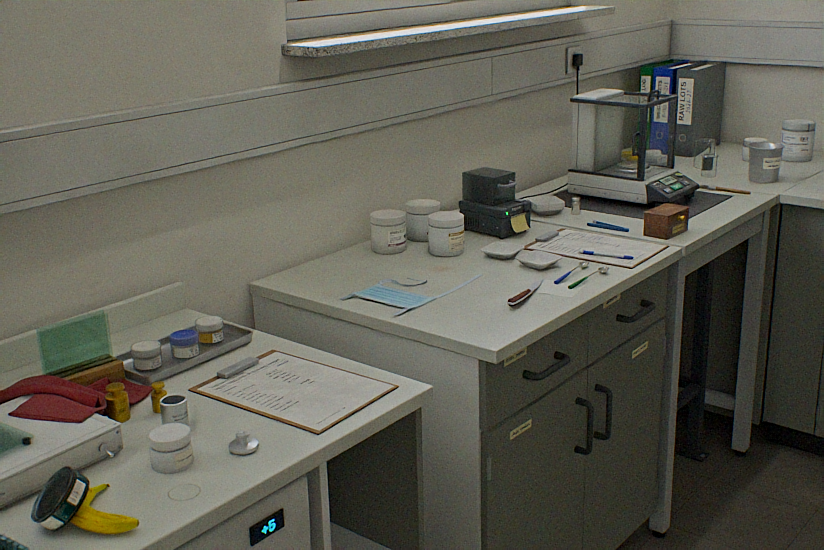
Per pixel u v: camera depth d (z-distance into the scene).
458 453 2.147
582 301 2.253
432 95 2.823
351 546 2.030
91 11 2.000
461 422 2.118
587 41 3.432
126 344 2.076
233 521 1.545
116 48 2.059
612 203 3.070
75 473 1.419
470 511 2.170
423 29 2.706
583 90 3.561
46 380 1.771
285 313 2.391
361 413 1.745
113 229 2.131
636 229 2.793
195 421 1.732
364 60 2.644
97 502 1.489
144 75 2.122
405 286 2.378
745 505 3.097
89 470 1.581
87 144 1.995
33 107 1.941
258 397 1.806
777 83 3.752
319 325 2.325
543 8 3.337
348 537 2.061
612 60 3.592
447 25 2.811
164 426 1.595
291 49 2.387
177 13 2.159
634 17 3.755
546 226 2.844
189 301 2.328
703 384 3.307
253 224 2.441
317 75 2.519
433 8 2.898
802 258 3.171
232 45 2.291
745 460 3.359
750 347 3.250
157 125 2.116
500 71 3.061
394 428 1.919
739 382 3.307
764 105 3.803
